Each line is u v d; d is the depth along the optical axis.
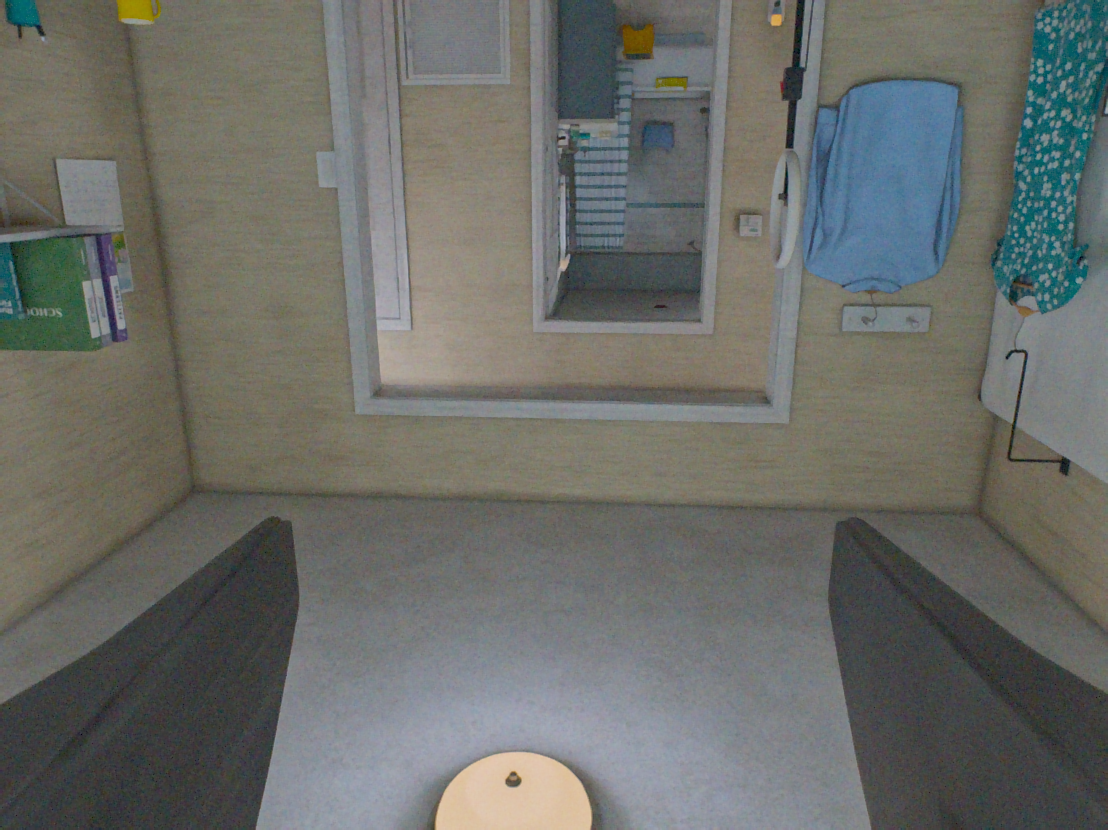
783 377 2.793
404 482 3.034
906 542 2.663
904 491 2.893
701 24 6.353
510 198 4.367
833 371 2.784
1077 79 2.013
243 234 2.802
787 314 2.729
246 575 0.079
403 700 1.854
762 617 2.206
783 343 2.760
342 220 2.745
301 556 2.566
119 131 2.595
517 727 1.762
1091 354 2.057
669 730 1.752
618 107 7.481
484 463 2.986
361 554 2.579
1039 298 2.123
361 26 4.173
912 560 0.080
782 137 4.171
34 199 2.225
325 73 2.624
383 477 3.035
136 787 0.061
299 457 3.037
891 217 2.544
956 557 2.556
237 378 2.962
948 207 2.524
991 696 0.061
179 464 2.994
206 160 2.736
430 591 2.346
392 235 4.478
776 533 2.731
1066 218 2.041
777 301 2.760
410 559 2.545
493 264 4.480
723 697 1.864
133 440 2.705
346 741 1.718
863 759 0.084
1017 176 2.279
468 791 1.450
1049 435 2.238
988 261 2.638
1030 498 2.538
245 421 3.010
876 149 2.516
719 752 1.684
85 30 2.421
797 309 2.716
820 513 2.896
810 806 1.539
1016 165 2.273
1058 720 0.056
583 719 1.788
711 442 2.894
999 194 2.575
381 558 2.552
